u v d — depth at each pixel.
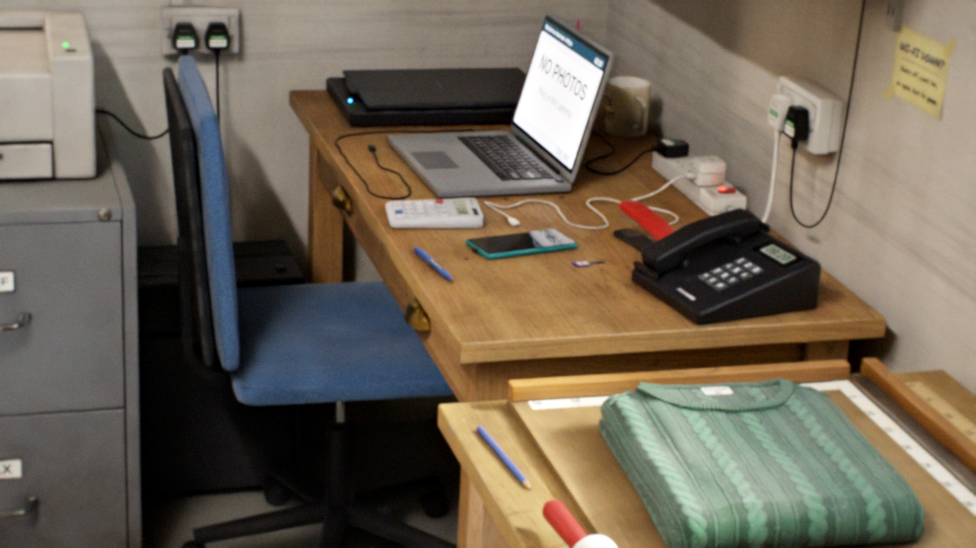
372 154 3.252
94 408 3.110
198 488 3.584
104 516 3.181
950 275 2.513
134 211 3.014
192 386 3.509
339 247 3.679
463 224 2.892
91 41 3.525
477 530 2.295
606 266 2.763
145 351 3.460
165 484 3.562
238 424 3.561
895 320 2.668
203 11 3.520
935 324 2.558
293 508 3.340
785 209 3.009
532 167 3.166
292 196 3.738
